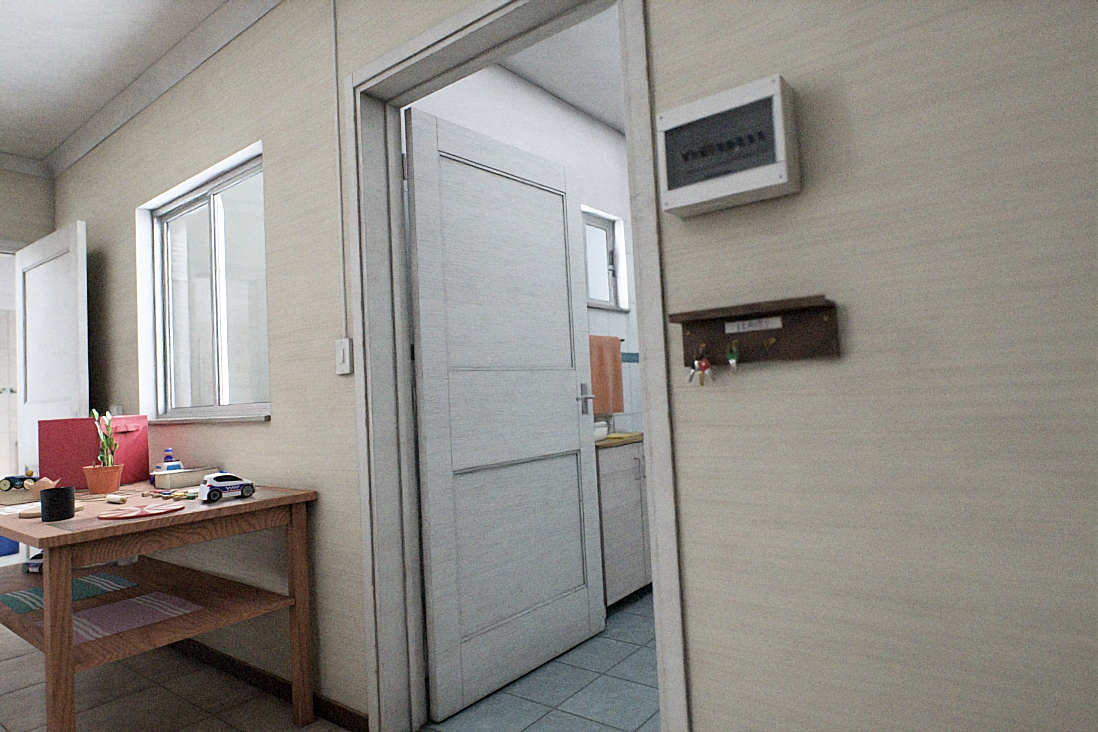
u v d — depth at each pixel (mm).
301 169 2236
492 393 2345
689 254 1342
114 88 3017
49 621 1573
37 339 3515
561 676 2354
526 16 1673
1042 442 981
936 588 1066
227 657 2525
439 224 2204
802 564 1198
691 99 1341
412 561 2066
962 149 1047
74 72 2855
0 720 2223
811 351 1173
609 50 2926
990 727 1018
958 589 1047
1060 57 970
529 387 2506
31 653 2853
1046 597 977
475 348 2311
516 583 2387
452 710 2094
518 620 2364
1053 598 971
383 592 1968
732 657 1280
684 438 1346
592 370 3283
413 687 2020
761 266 1249
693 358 1291
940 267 1066
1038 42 986
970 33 1040
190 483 2454
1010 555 1005
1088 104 949
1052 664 971
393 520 2018
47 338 3424
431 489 2094
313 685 2175
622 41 1441
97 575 2514
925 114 1079
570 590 2624
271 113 2361
